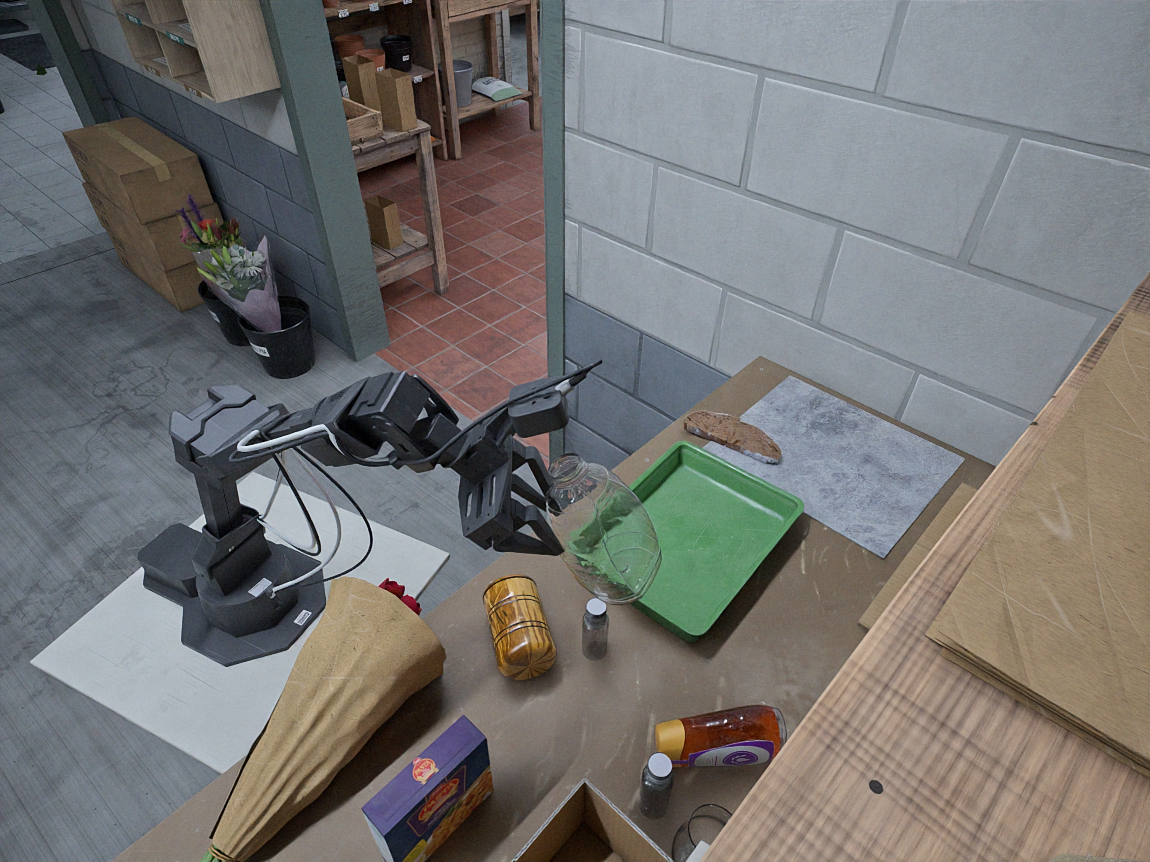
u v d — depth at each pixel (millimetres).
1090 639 334
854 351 1360
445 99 4265
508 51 4916
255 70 2242
